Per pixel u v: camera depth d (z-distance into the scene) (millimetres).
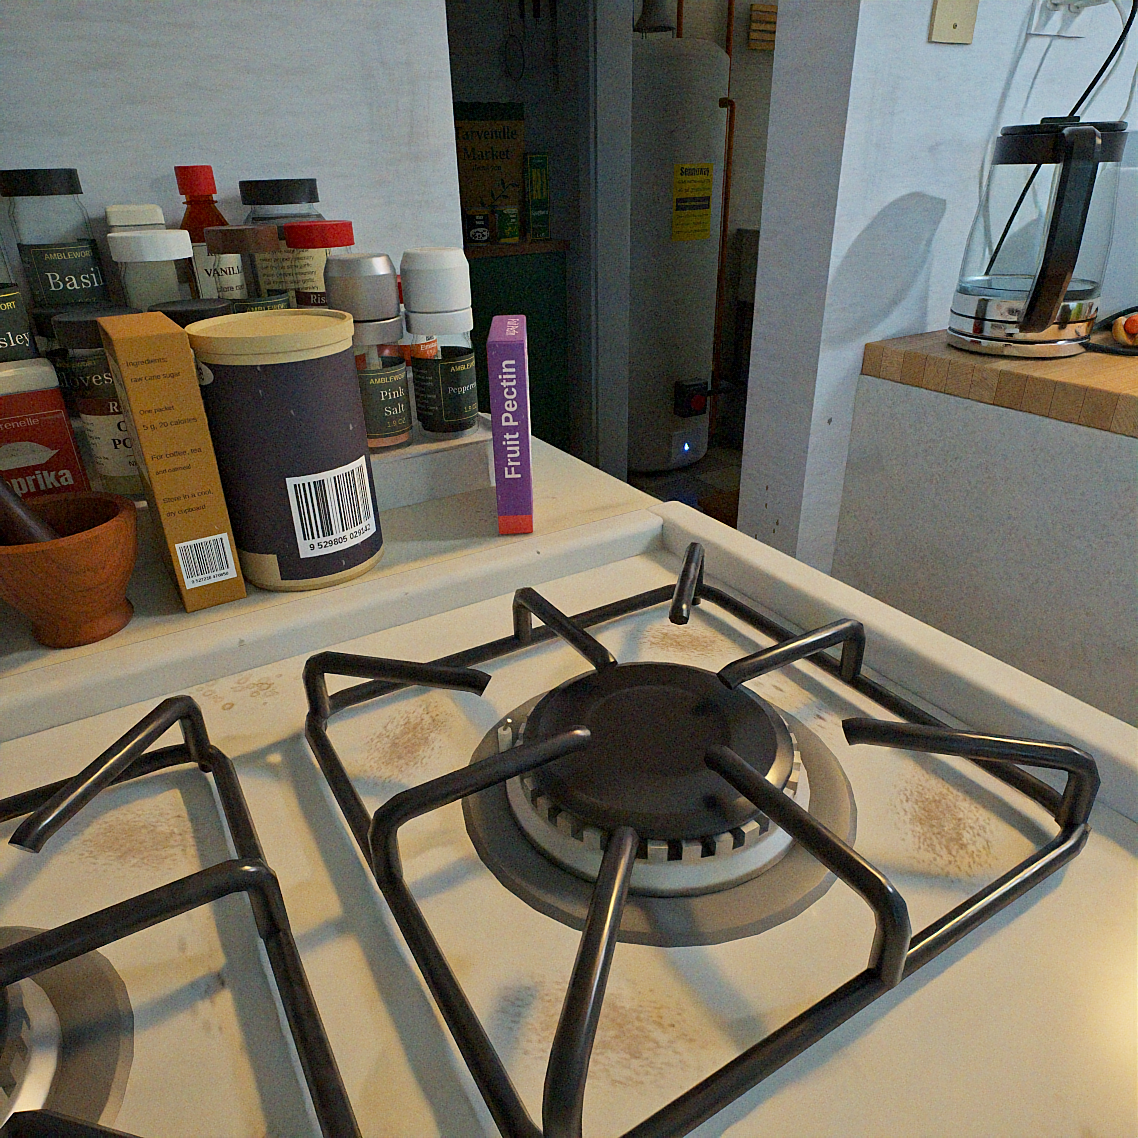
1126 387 795
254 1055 228
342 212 649
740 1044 227
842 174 899
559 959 253
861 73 860
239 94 584
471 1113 212
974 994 239
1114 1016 232
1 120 523
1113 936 255
